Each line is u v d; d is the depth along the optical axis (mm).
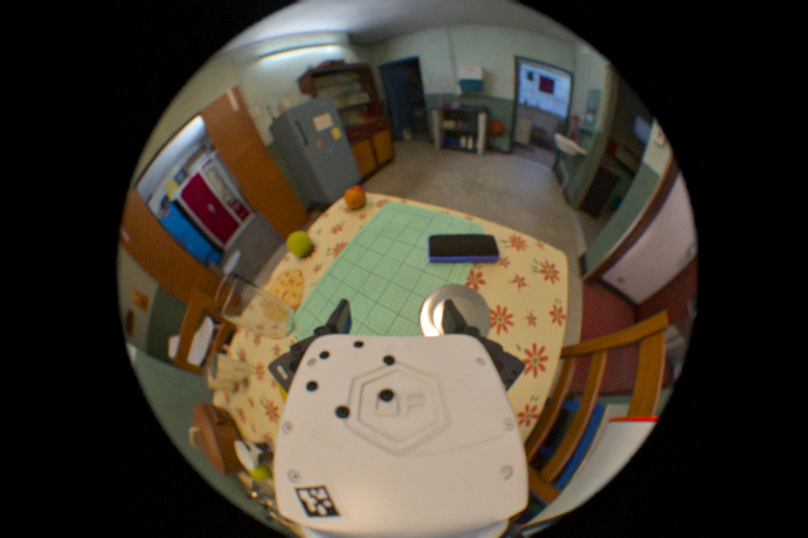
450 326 127
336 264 375
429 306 284
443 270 323
